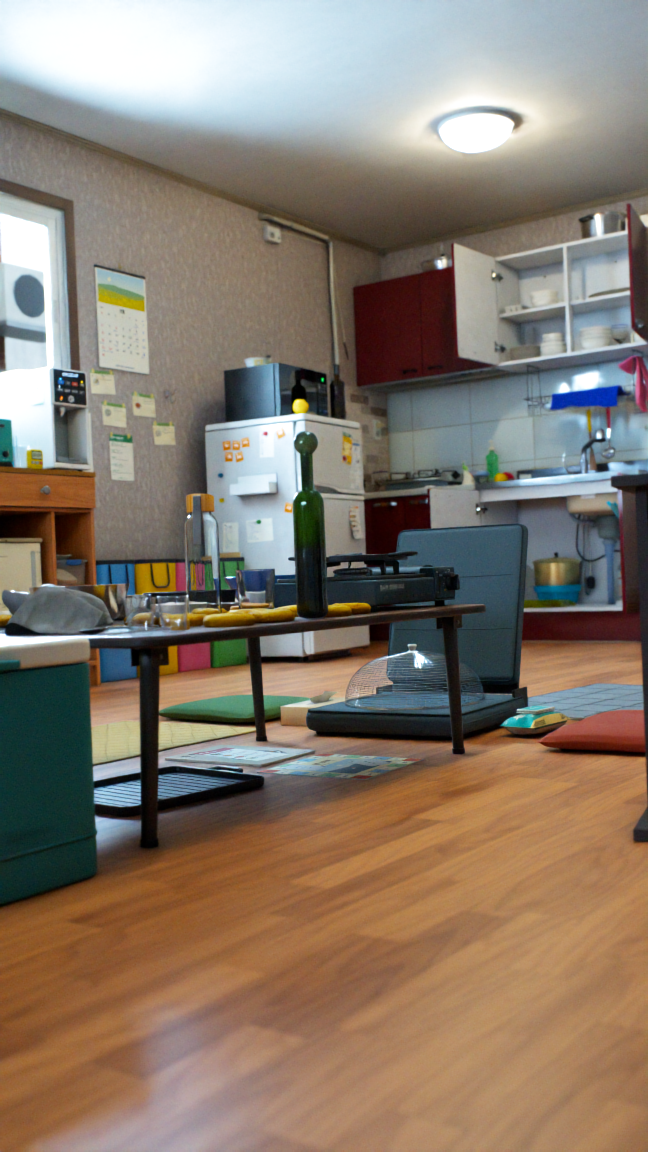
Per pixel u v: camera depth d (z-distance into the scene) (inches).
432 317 265.69
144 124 202.88
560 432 262.36
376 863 65.98
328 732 119.22
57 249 204.76
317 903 58.47
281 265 255.85
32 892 61.76
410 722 113.01
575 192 249.63
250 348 246.25
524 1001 44.23
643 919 53.73
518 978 46.72
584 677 167.74
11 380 184.69
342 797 85.69
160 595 104.08
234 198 242.20
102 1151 33.91
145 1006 45.29
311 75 185.64
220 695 162.97
